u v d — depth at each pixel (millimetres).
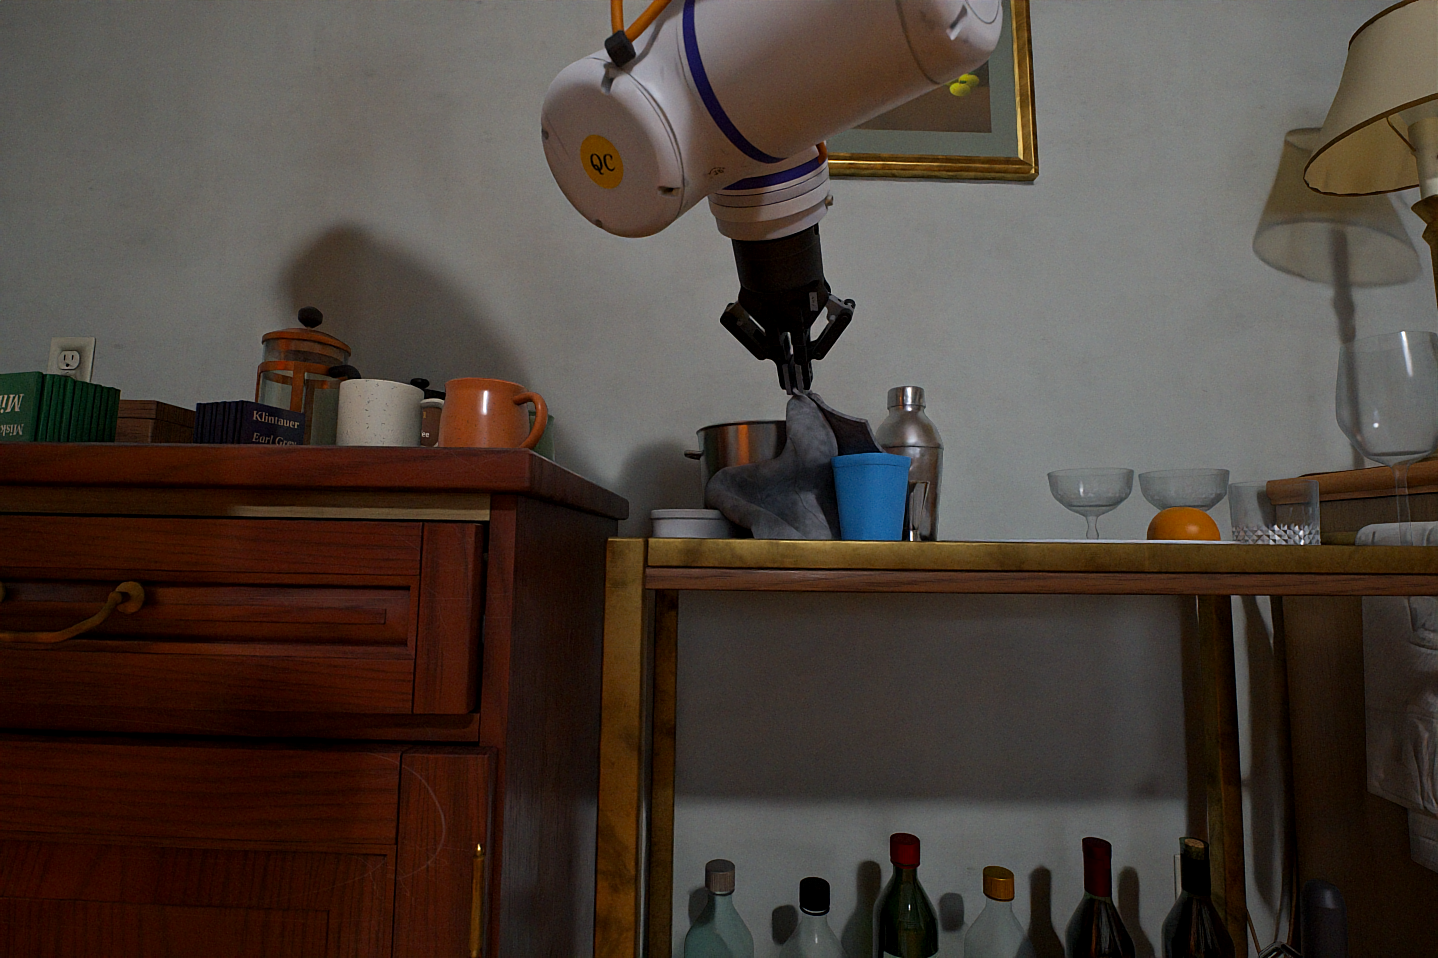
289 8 1056
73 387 520
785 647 951
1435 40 796
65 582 444
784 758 934
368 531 442
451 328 998
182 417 808
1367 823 801
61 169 1022
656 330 1001
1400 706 696
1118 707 945
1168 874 920
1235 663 954
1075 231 1025
